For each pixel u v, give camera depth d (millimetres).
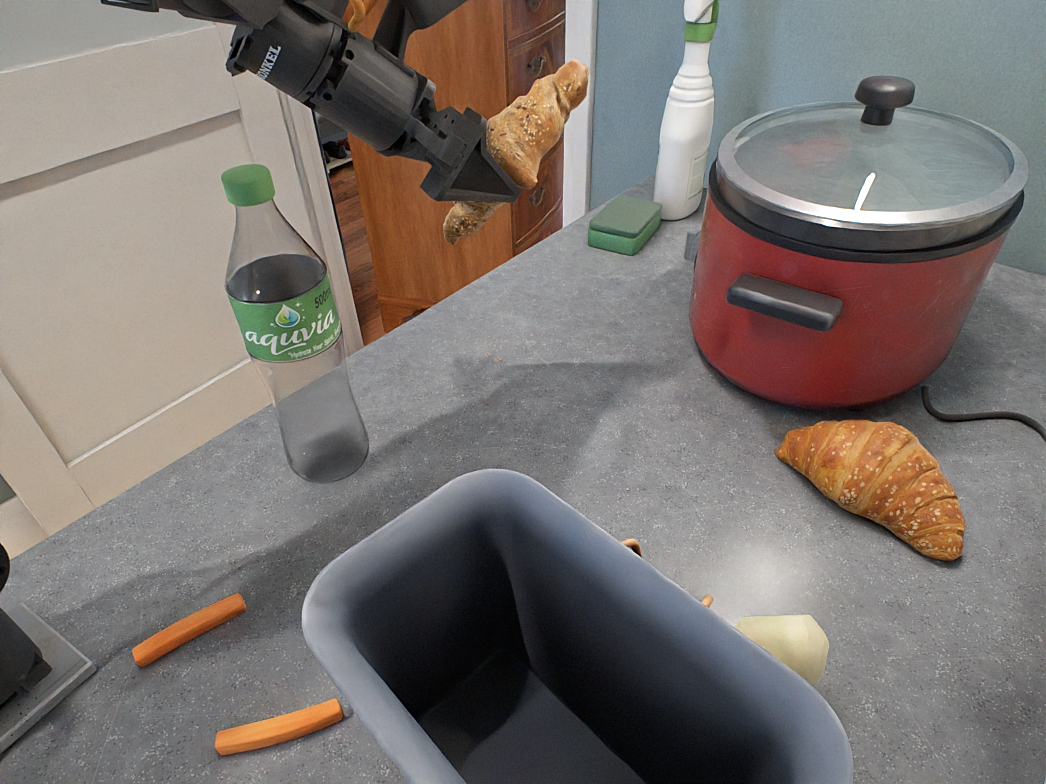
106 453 1575
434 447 565
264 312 426
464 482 346
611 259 806
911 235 456
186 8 332
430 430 582
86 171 1332
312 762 374
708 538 483
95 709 401
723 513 501
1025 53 685
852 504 477
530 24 1681
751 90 879
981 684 395
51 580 473
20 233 1280
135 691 408
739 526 491
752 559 468
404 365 655
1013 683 395
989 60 706
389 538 322
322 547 488
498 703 392
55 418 1463
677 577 459
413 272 2126
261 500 525
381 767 370
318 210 1841
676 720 306
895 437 480
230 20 364
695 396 605
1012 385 603
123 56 1297
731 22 852
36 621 436
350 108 423
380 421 593
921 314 503
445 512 338
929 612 433
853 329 505
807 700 254
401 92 432
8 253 1277
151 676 416
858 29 767
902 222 453
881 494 468
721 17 856
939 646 415
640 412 591
